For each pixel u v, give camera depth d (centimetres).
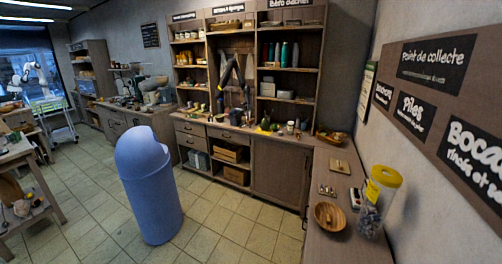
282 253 147.8
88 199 195.0
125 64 278.9
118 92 350.0
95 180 228.2
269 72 183.2
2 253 114.1
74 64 350.0
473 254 30.2
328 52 154.7
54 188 206.3
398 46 76.7
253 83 196.0
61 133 306.2
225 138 193.5
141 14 245.1
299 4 131.5
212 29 177.8
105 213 178.7
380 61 100.3
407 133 61.5
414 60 61.2
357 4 132.8
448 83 41.8
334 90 163.0
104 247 144.0
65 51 382.7
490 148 27.6
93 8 299.8
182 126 221.5
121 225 167.0
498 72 27.1
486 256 27.3
